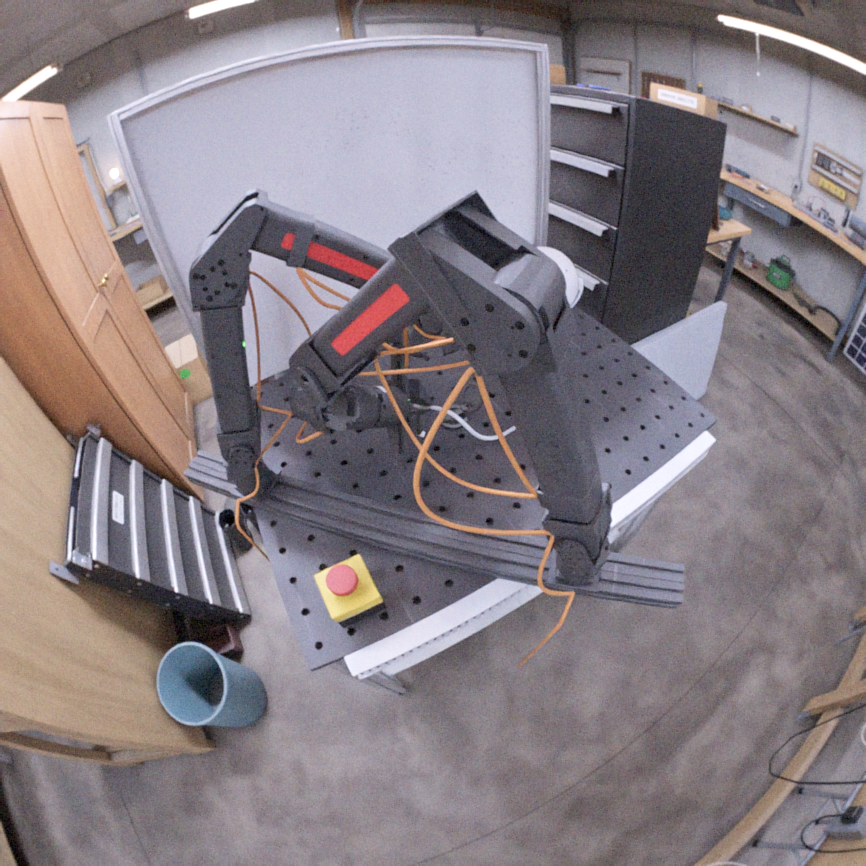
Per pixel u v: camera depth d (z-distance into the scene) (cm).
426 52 50.3
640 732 87.2
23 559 57.4
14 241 56.0
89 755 65.1
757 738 70.1
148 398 131.8
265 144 53.1
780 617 96.7
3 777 55.8
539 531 40.9
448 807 81.7
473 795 83.6
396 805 83.3
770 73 119.5
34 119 51.4
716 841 48.2
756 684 84.0
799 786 46.6
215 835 71.3
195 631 124.7
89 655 65.1
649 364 77.5
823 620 87.6
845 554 100.6
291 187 60.8
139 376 128.9
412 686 109.9
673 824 60.4
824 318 188.3
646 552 128.2
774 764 59.5
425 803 83.2
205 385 204.4
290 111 50.5
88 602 76.3
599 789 77.5
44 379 84.2
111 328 112.0
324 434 73.6
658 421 67.2
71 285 84.5
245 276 38.3
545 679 106.0
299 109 50.8
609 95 63.5
